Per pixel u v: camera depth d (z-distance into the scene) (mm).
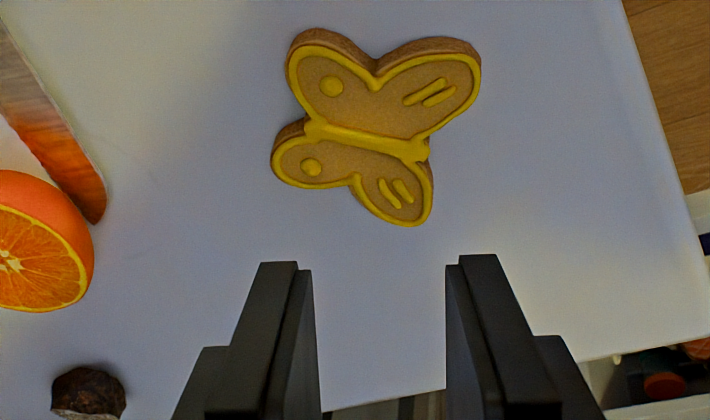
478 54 239
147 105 271
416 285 322
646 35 1135
